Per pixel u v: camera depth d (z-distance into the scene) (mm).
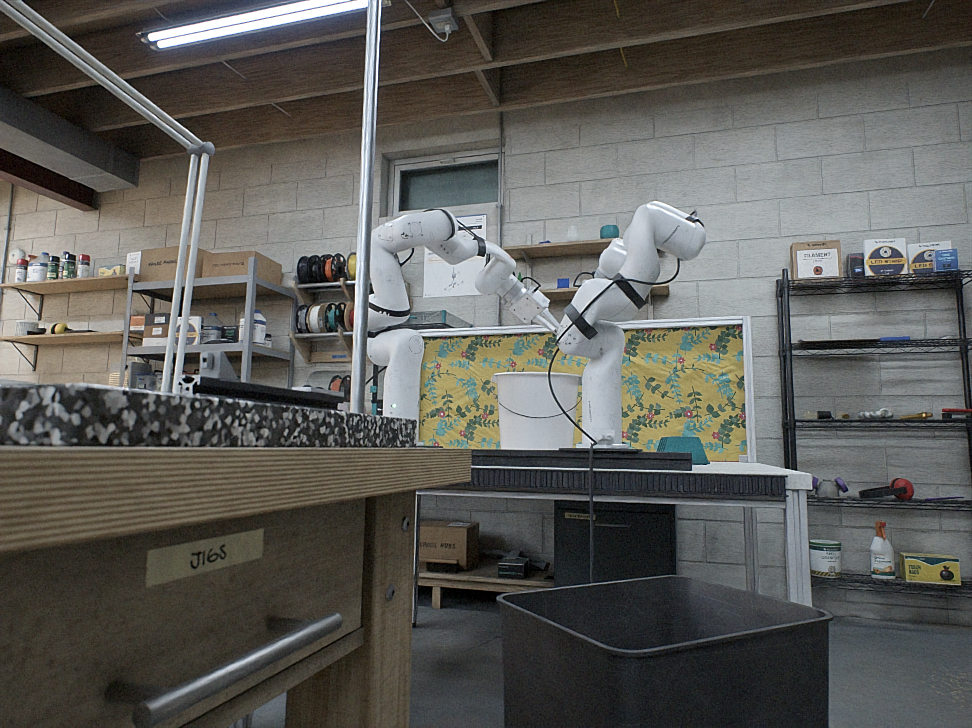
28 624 276
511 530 3425
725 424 2453
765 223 3260
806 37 3108
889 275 2861
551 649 729
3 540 219
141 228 4433
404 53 3271
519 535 3409
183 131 827
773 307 3196
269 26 2866
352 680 573
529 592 882
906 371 2994
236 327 3886
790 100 3304
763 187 3286
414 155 3991
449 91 3631
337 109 3833
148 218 4426
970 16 2913
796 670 738
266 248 4113
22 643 274
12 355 4623
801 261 3065
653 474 1386
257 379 4004
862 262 2998
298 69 3449
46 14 2881
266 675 431
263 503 355
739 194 3315
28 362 4570
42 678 282
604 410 1505
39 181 4220
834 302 3120
